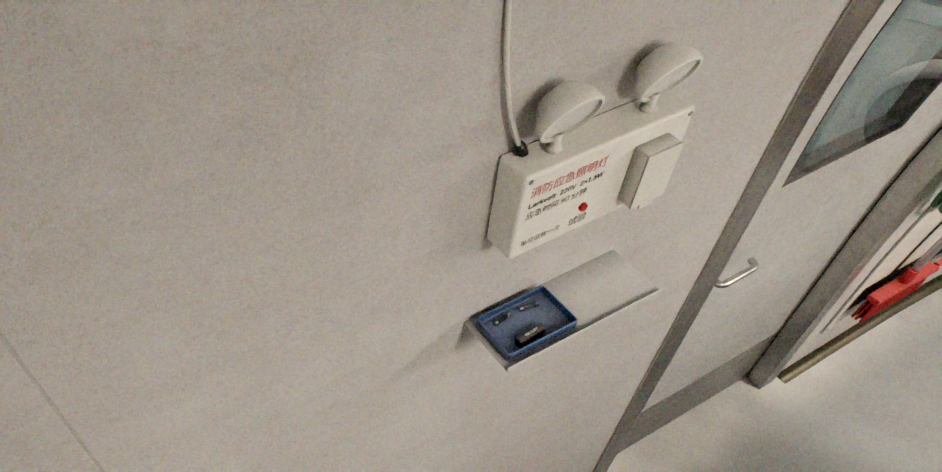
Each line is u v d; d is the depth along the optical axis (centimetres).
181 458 91.1
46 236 57.3
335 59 59.7
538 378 137.2
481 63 68.9
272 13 53.7
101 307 65.8
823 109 131.5
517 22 67.5
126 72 51.1
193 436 88.9
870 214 193.8
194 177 60.7
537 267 104.5
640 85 79.5
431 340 103.6
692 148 103.3
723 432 248.0
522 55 71.1
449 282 94.6
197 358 78.3
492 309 103.8
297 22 55.4
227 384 84.7
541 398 146.2
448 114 71.5
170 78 53.2
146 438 84.1
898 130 159.9
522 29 68.5
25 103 48.8
